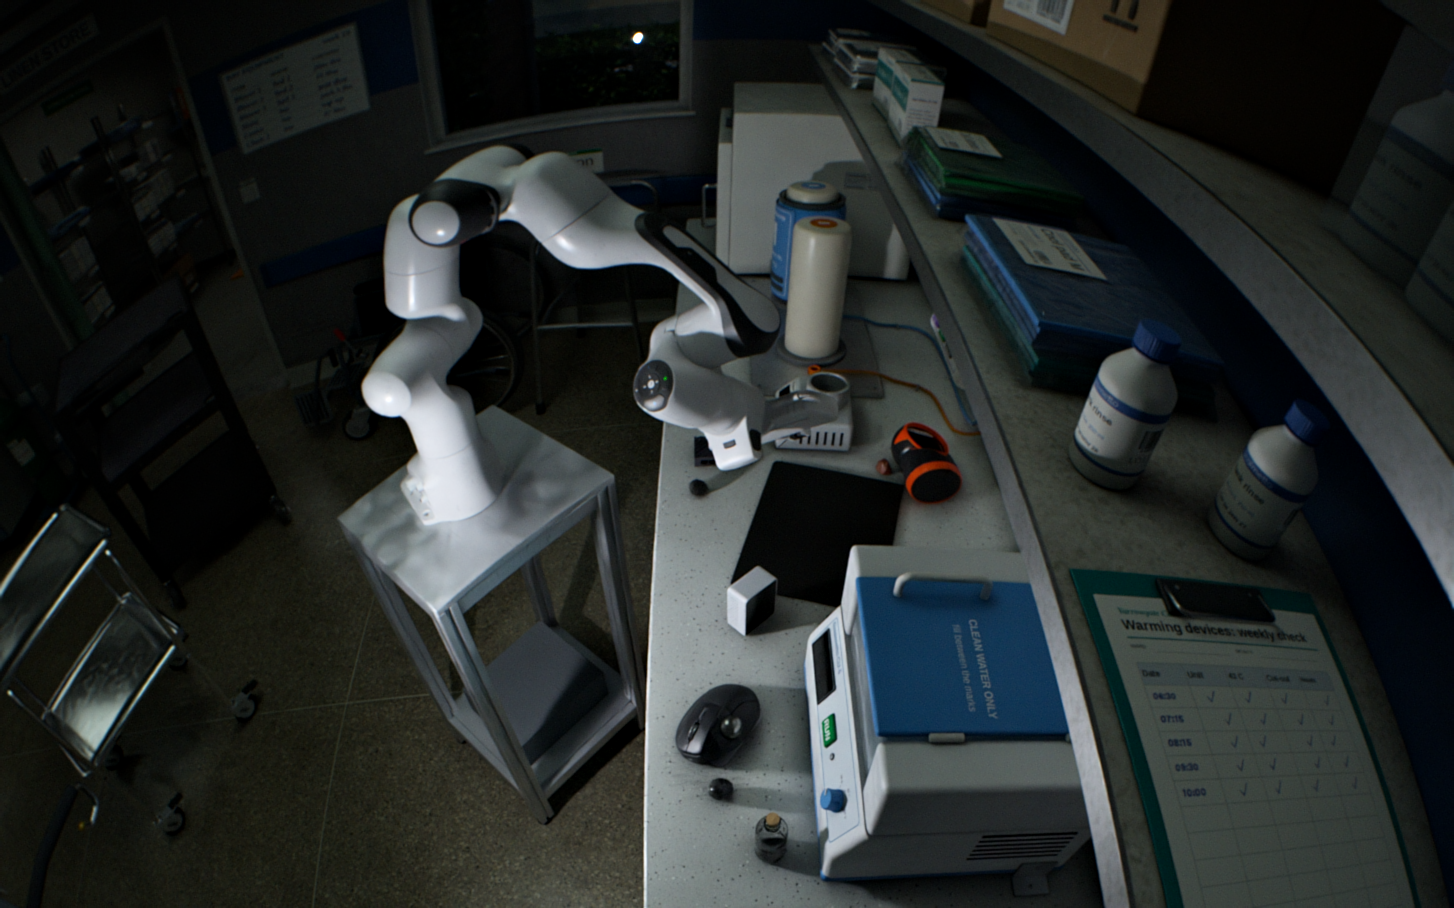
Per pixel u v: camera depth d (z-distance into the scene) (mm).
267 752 1995
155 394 1787
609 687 1959
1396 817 447
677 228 744
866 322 1536
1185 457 571
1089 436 508
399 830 1938
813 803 1072
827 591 1203
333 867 1884
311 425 2400
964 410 1411
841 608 1007
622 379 2671
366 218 2032
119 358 1320
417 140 1761
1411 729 470
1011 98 905
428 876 1898
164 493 2188
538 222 688
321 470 2460
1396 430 170
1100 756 446
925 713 811
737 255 1532
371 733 2039
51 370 1934
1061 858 1000
